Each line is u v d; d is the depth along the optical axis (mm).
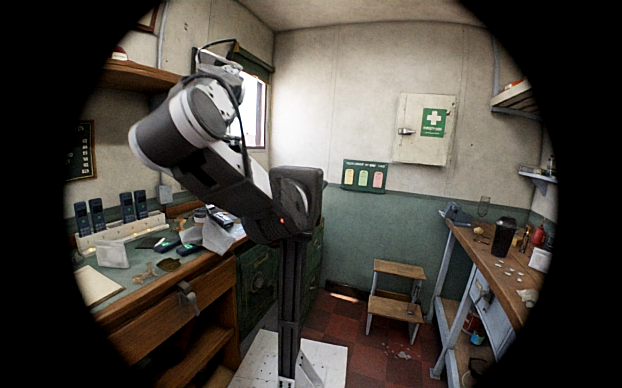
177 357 766
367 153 1653
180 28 944
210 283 768
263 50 1620
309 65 1668
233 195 268
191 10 966
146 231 845
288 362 643
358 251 1839
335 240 1894
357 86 1578
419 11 1219
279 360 648
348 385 1129
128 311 476
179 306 640
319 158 1796
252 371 747
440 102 1285
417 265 1685
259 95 1756
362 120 1617
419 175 1553
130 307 481
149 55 839
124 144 828
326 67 1626
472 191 1444
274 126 1881
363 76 1548
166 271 624
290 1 1266
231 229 991
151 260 673
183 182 230
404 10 1241
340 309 1767
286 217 345
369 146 1637
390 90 1505
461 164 1437
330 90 1650
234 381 698
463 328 1264
